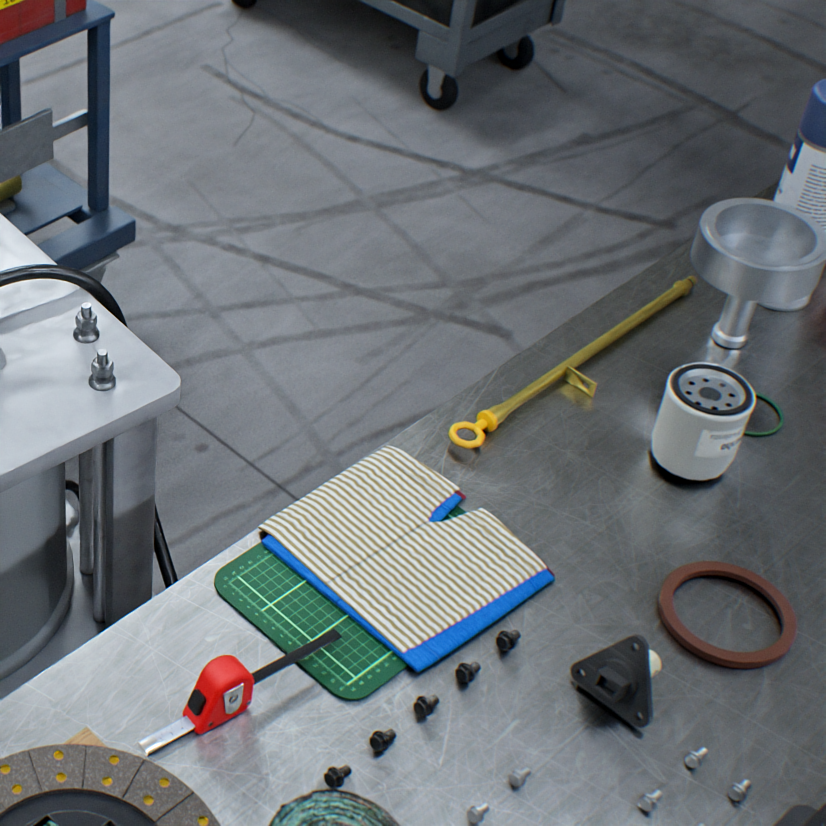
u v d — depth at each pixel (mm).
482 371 2862
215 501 2626
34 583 1706
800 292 1495
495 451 1486
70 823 1149
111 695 1279
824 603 1339
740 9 3860
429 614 1324
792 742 1233
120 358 1602
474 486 1451
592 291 3032
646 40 3754
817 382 1551
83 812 1155
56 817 1153
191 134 3479
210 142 3453
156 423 1610
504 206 3250
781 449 1481
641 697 1234
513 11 3419
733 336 1584
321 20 3856
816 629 1318
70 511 1933
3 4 2518
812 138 1517
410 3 3457
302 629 1324
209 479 2665
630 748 1232
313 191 3304
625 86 3598
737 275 1493
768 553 1383
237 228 3209
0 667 1731
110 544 1686
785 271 1473
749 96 3556
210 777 1219
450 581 1351
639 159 3372
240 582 1364
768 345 1595
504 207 3248
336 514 1413
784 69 3642
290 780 1215
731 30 3783
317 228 3204
